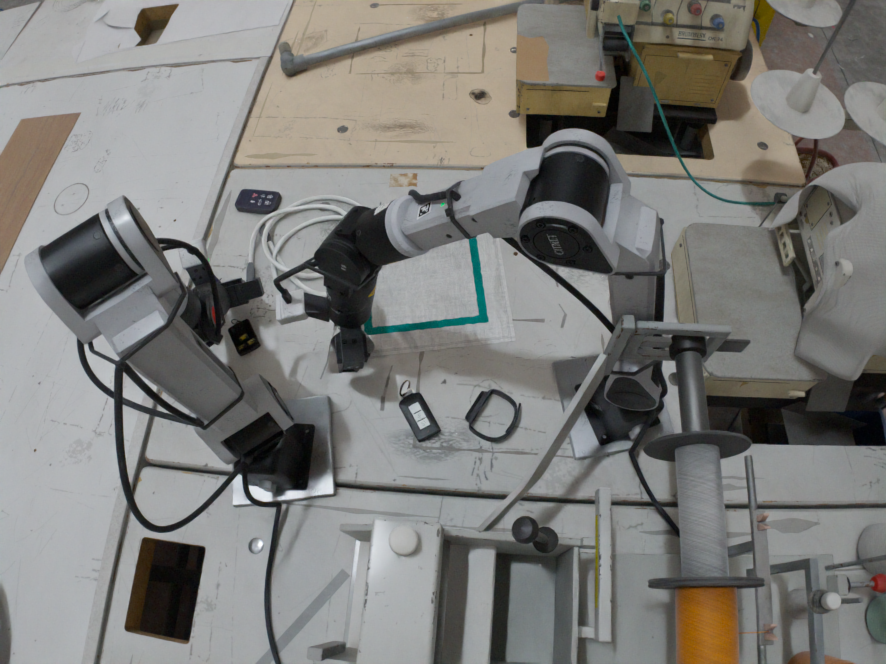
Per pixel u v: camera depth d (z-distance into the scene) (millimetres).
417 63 1101
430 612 460
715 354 679
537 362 804
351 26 1173
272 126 1049
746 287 717
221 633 667
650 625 610
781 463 715
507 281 865
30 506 763
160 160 1050
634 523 698
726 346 502
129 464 779
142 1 1328
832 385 714
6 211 1029
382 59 1114
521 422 767
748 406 824
